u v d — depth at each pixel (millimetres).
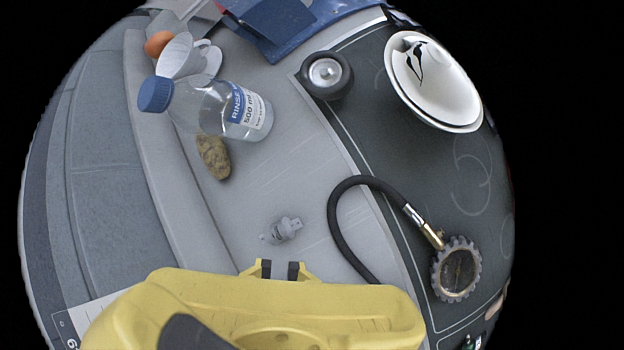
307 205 291
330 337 113
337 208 271
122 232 280
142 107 168
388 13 134
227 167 329
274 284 159
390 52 141
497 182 143
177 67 319
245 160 331
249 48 292
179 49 297
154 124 370
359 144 242
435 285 191
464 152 170
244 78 307
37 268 148
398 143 217
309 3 200
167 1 264
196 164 389
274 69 279
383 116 219
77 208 233
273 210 320
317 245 293
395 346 95
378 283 247
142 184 338
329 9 200
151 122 366
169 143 381
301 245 305
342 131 249
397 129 214
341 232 273
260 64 288
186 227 336
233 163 344
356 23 197
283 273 328
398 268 239
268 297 146
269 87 289
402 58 132
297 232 305
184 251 314
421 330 103
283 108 284
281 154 299
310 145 275
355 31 202
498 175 139
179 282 151
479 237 173
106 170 292
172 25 387
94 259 231
